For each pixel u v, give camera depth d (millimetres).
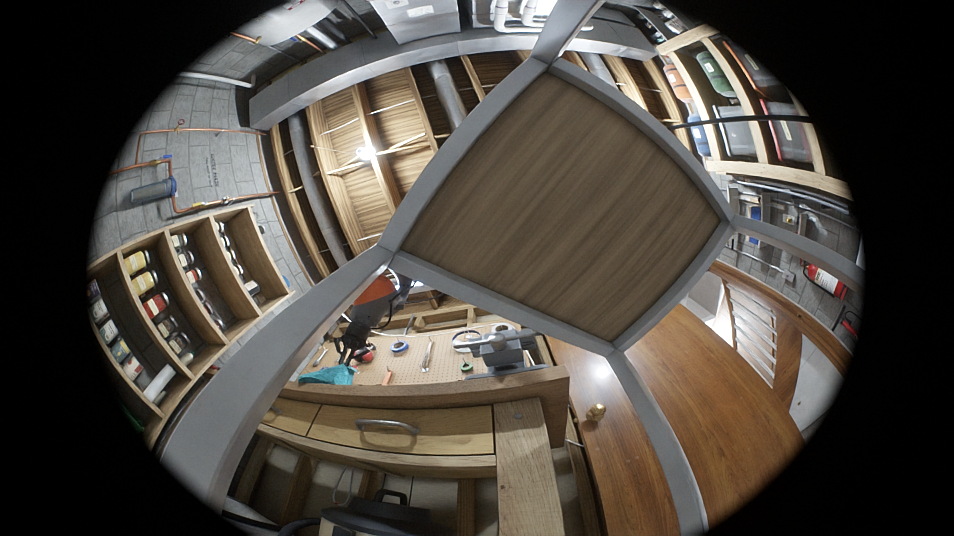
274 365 79
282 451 697
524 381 390
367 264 207
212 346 673
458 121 1247
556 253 282
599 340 339
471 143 200
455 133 193
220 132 654
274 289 1193
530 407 382
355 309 686
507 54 1033
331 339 1759
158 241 394
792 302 603
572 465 566
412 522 220
